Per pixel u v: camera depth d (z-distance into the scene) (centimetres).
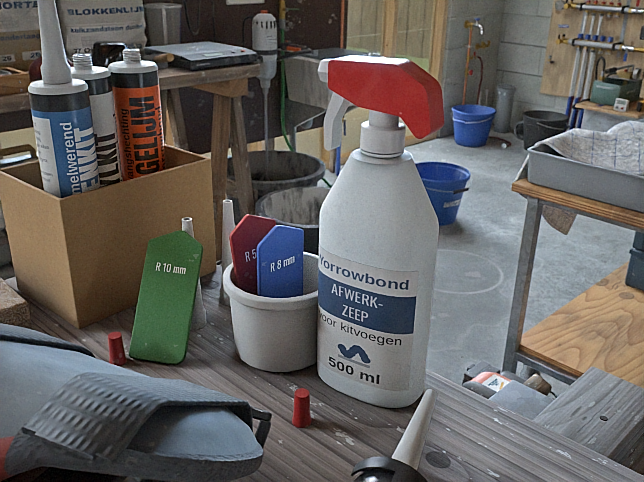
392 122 45.8
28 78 197.6
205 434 31.7
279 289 57.3
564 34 439.2
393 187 46.1
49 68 56.3
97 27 242.2
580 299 170.3
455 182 308.5
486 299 255.2
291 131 348.7
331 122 48.3
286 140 346.1
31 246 63.8
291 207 293.7
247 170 271.1
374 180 46.6
